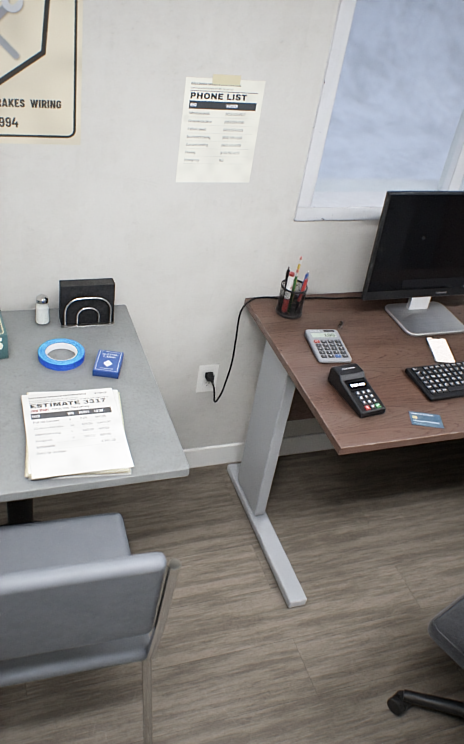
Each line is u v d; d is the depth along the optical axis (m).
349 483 2.702
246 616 2.173
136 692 1.936
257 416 2.339
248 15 1.742
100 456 1.573
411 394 1.948
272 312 2.195
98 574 1.192
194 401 2.467
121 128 1.811
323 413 1.828
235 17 1.735
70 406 1.693
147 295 2.142
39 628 1.261
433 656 2.152
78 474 1.531
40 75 1.672
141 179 1.912
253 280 2.233
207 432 2.580
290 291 2.120
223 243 2.116
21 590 1.156
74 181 1.856
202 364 2.376
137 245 2.029
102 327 2.003
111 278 1.975
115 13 1.645
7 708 1.854
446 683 2.086
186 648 2.061
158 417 1.727
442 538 2.542
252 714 1.931
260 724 1.912
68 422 1.647
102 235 1.975
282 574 2.269
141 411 1.736
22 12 1.581
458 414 1.904
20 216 1.867
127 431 1.672
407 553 2.463
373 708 1.993
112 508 2.443
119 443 1.614
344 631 2.179
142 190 1.932
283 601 2.235
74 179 1.853
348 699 2.004
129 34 1.682
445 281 2.176
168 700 1.930
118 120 1.797
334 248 2.258
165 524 2.418
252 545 2.397
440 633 1.685
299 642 2.127
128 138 1.833
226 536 2.413
